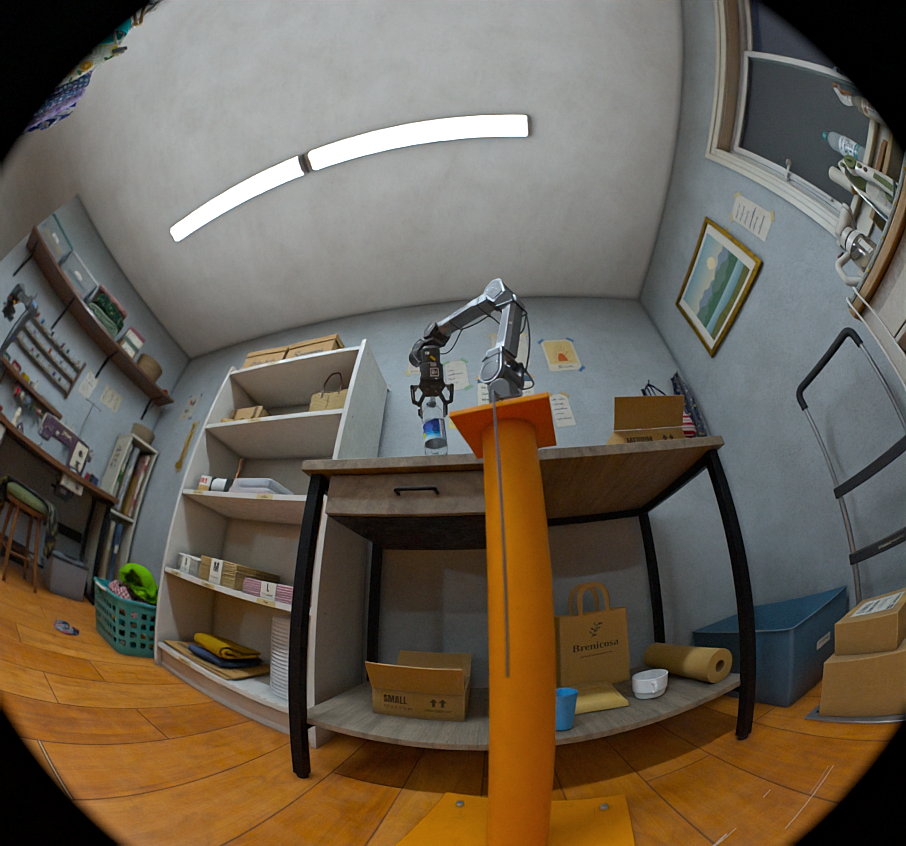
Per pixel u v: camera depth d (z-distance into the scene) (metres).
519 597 0.379
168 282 1.544
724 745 0.262
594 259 1.701
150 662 0.581
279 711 0.591
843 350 0.399
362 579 1.112
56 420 0.715
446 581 1.137
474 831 0.224
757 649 0.451
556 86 0.763
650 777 0.285
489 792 0.238
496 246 1.685
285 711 0.576
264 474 1.447
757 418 0.926
